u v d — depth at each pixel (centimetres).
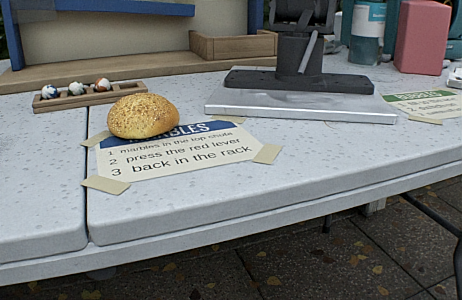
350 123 38.8
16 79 52.0
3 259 20.9
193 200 25.1
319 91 45.5
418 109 43.1
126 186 26.6
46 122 39.4
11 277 21.7
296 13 44.9
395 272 113.2
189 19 69.7
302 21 43.9
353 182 29.5
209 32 72.2
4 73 56.5
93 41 64.8
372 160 30.6
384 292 105.2
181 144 33.7
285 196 27.3
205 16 70.6
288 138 35.1
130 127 33.2
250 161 30.6
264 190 26.5
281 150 32.6
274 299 104.9
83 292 105.5
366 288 107.5
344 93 45.1
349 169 29.2
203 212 25.1
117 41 66.4
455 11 76.5
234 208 26.0
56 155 31.6
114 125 33.8
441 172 34.2
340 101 42.0
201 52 63.6
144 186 26.8
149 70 57.4
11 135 35.9
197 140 34.5
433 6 55.9
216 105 40.7
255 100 42.3
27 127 38.0
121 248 24.0
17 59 57.0
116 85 48.4
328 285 109.6
